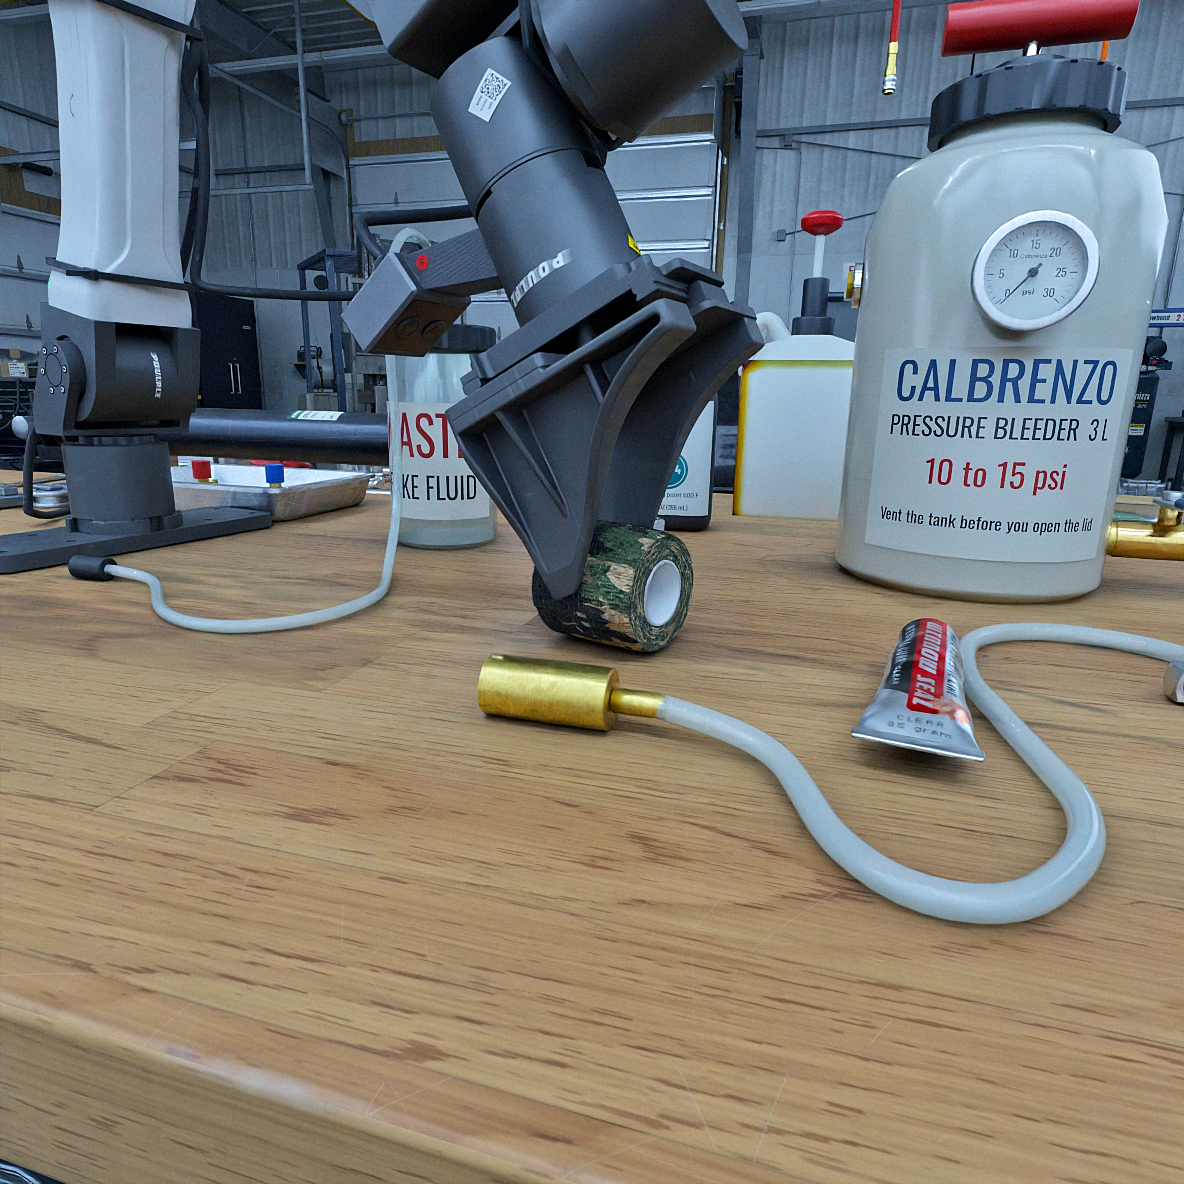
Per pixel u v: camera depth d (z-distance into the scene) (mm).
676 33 263
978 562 423
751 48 7416
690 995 146
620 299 306
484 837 196
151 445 523
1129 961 157
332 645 339
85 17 418
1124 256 386
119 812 204
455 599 418
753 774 231
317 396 7086
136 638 344
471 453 306
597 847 193
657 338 257
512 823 203
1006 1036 138
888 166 7707
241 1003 142
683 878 181
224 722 260
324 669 310
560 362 275
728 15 275
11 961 152
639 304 321
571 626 336
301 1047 133
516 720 266
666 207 8307
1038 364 394
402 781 223
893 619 396
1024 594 423
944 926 166
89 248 458
